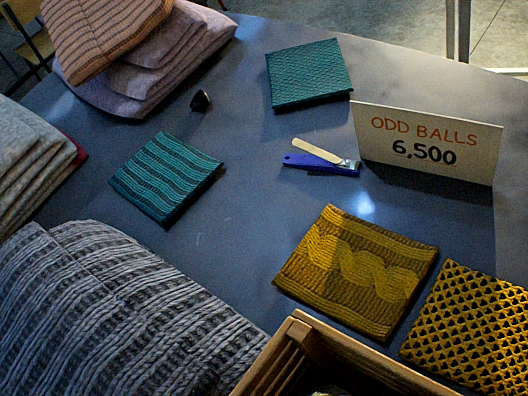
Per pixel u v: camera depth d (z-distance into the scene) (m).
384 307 0.376
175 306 0.345
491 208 0.411
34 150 0.568
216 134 0.568
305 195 0.478
